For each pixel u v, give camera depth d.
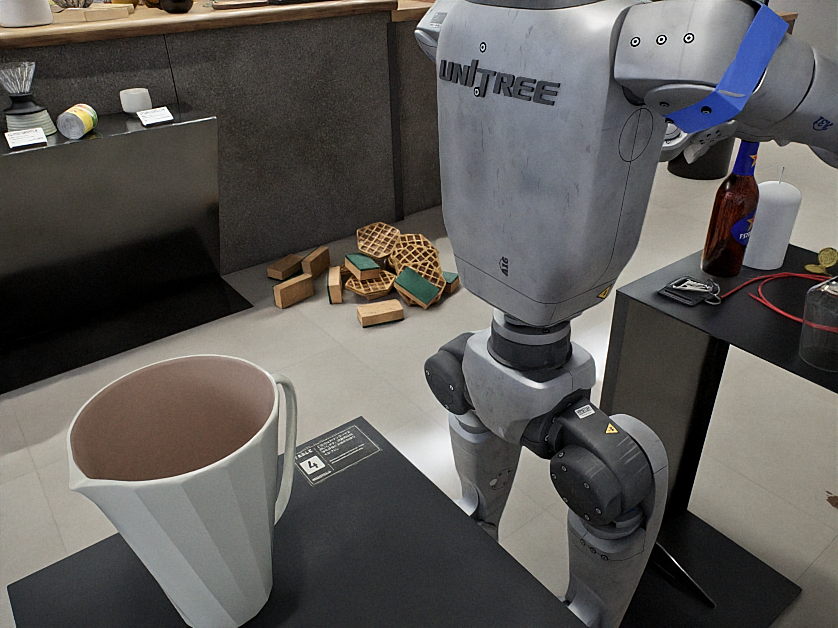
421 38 0.659
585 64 0.482
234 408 0.515
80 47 1.988
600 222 0.558
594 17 0.479
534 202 0.561
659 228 2.912
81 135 1.849
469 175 0.619
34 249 1.989
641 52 0.467
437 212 3.127
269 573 0.525
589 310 2.304
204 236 2.370
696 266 1.045
